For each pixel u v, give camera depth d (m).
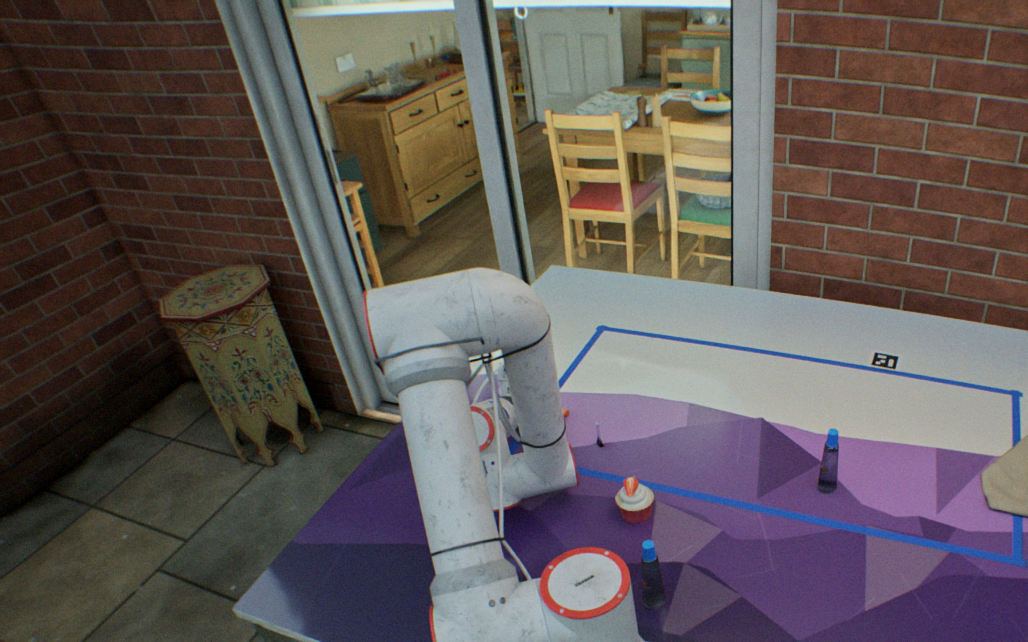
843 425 1.531
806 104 1.734
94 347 2.873
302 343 2.909
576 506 1.366
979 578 1.218
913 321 1.842
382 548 1.291
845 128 1.742
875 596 1.197
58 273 2.675
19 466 2.668
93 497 2.720
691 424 1.542
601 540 1.302
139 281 3.012
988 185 1.717
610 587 0.929
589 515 1.348
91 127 2.508
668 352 1.747
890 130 1.710
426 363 0.913
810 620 1.165
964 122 1.642
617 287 1.997
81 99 2.433
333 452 2.907
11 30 2.330
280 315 2.843
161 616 2.268
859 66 1.637
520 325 0.976
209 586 2.370
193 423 3.089
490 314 0.943
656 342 1.782
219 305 2.421
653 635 1.149
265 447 2.786
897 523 1.319
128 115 2.412
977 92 1.589
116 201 2.728
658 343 1.778
